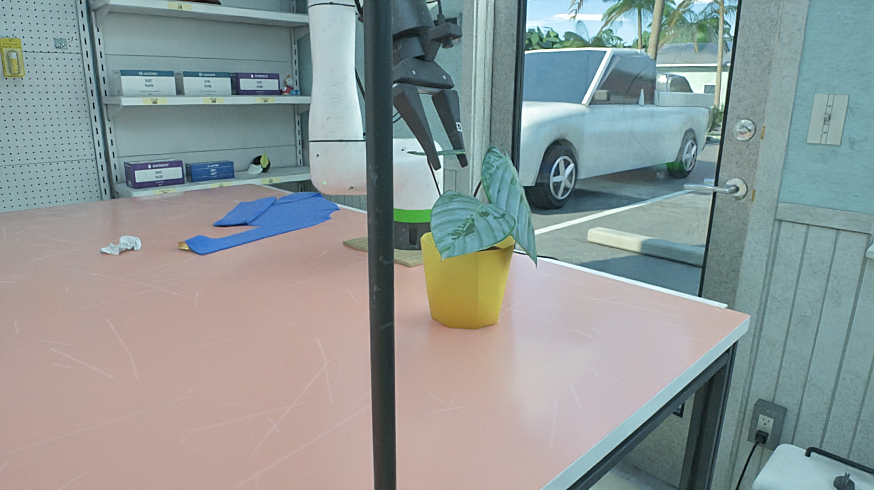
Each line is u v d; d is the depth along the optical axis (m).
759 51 1.386
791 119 1.294
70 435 0.594
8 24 1.932
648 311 0.970
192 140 2.483
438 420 0.639
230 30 2.502
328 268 1.185
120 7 2.048
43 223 1.549
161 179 2.227
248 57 2.587
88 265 1.180
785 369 1.405
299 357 0.786
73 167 2.172
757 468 1.500
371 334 0.389
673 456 1.761
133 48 2.238
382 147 0.351
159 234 1.445
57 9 2.027
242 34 2.544
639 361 0.786
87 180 2.217
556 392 0.702
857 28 1.173
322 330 0.877
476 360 0.785
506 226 0.751
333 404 0.669
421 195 1.269
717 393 0.968
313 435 0.607
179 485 0.523
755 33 1.385
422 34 0.808
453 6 1.994
